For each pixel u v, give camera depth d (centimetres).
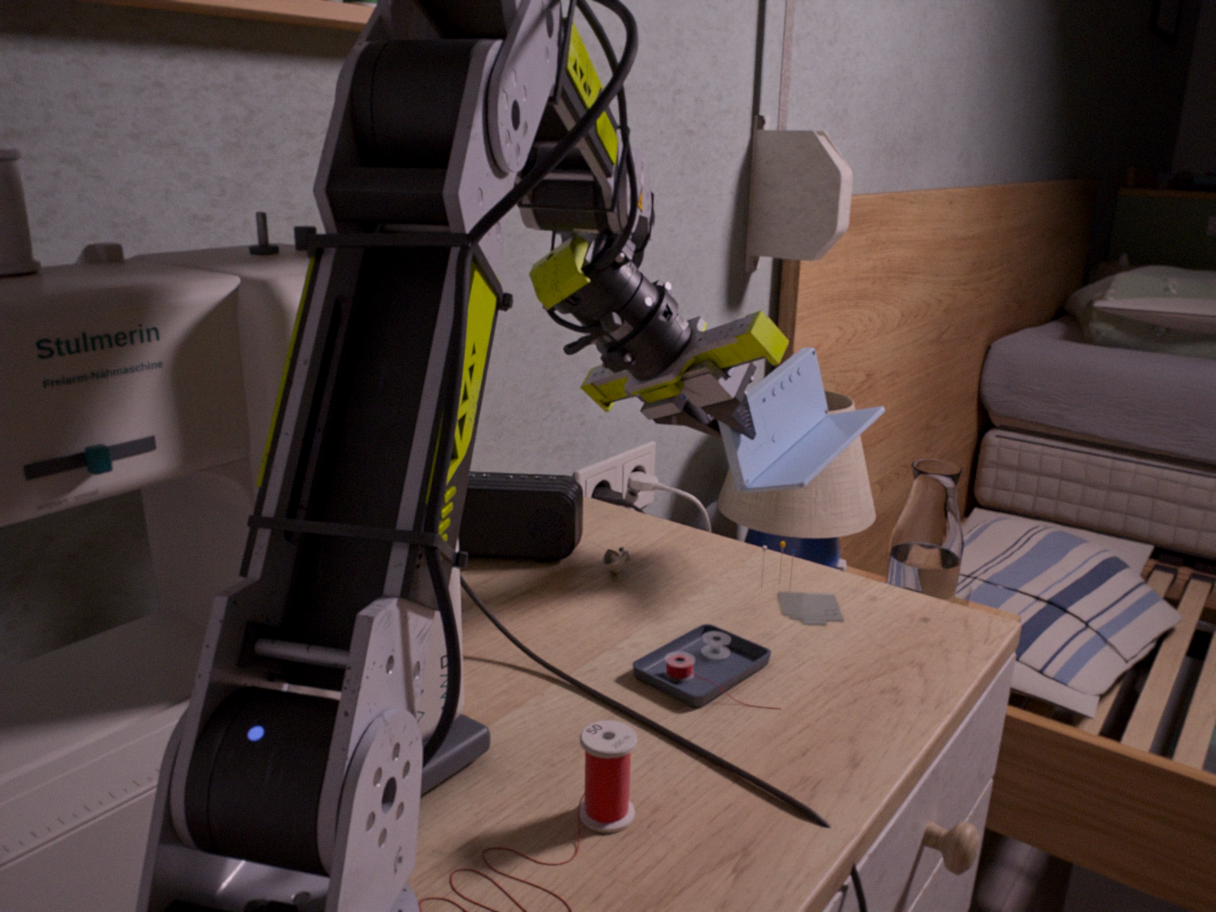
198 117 65.3
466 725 55.4
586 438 108.6
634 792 53.4
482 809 51.8
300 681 35.7
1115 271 278.4
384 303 39.5
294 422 35.2
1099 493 205.3
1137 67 299.1
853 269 147.4
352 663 30.6
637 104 103.1
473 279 35.5
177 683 45.6
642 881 47.0
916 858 61.8
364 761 29.9
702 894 46.2
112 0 57.2
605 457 112.4
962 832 60.4
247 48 67.0
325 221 36.7
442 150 37.1
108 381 37.7
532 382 99.1
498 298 38.5
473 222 36.4
